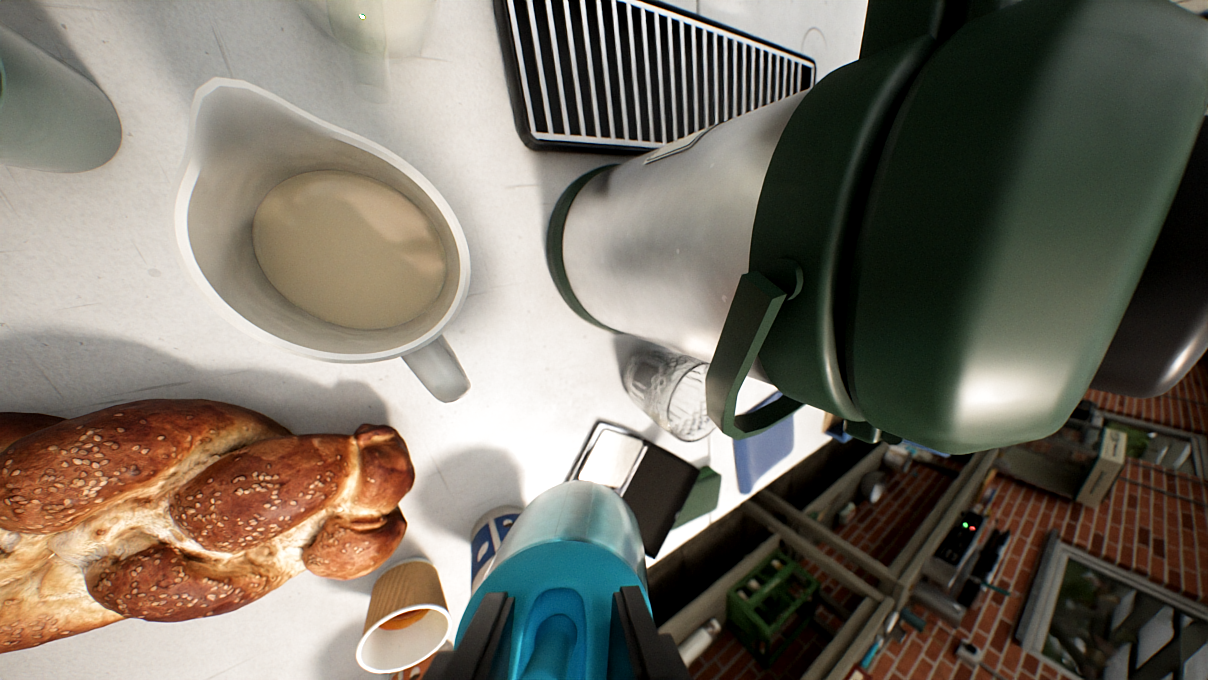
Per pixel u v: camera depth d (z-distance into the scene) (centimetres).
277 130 10.8
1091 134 6.2
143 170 16.1
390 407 25.8
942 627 177.6
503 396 30.7
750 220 12.2
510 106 24.6
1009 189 6.7
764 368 14.5
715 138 15.0
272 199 13.9
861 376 10.8
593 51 26.3
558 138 25.2
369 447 22.2
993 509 245.5
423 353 15.3
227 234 12.0
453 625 34.4
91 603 16.2
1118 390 9.3
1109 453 219.4
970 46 7.8
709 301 15.0
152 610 15.9
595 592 9.6
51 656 18.5
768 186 11.2
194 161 9.4
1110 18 6.3
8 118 10.4
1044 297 7.1
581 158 28.6
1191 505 229.5
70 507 13.8
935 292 8.0
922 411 9.9
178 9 15.2
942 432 10.1
